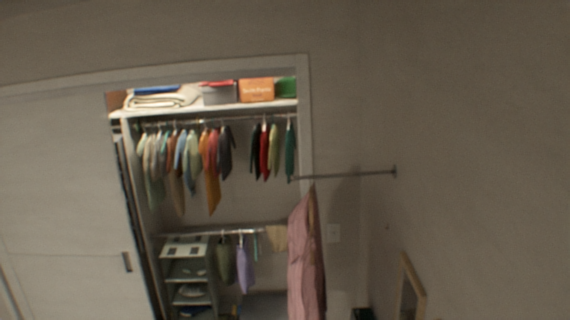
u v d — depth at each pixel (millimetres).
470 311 837
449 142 947
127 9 1814
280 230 2701
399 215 1426
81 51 1867
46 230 2216
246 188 2952
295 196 2985
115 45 1868
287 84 2478
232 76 1951
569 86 481
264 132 2433
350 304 2412
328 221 2214
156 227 2864
